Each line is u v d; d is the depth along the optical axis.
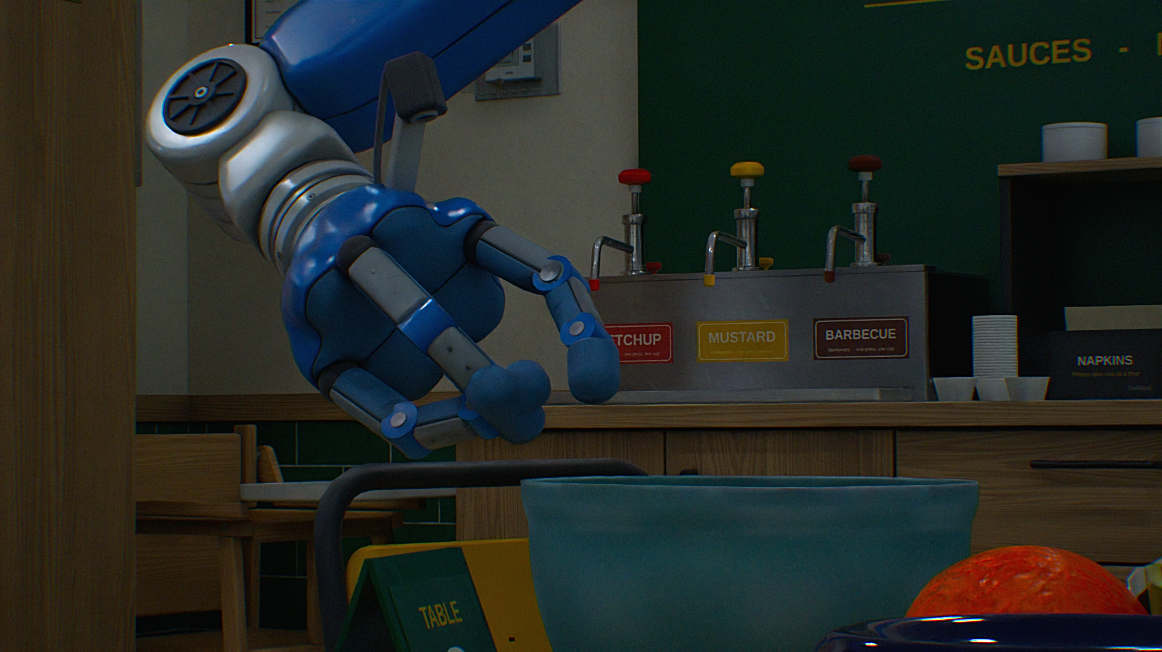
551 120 4.546
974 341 3.739
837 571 0.873
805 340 3.907
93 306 3.861
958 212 4.159
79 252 3.838
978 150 4.146
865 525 0.876
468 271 1.122
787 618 0.871
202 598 4.519
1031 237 3.995
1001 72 4.132
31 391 3.740
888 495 0.878
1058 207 4.079
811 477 1.020
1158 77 4.010
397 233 1.092
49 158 3.787
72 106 3.833
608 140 4.491
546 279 1.077
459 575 0.875
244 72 1.203
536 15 1.220
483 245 1.106
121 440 3.908
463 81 1.225
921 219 4.188
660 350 4.023
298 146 1.166
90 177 3.863
